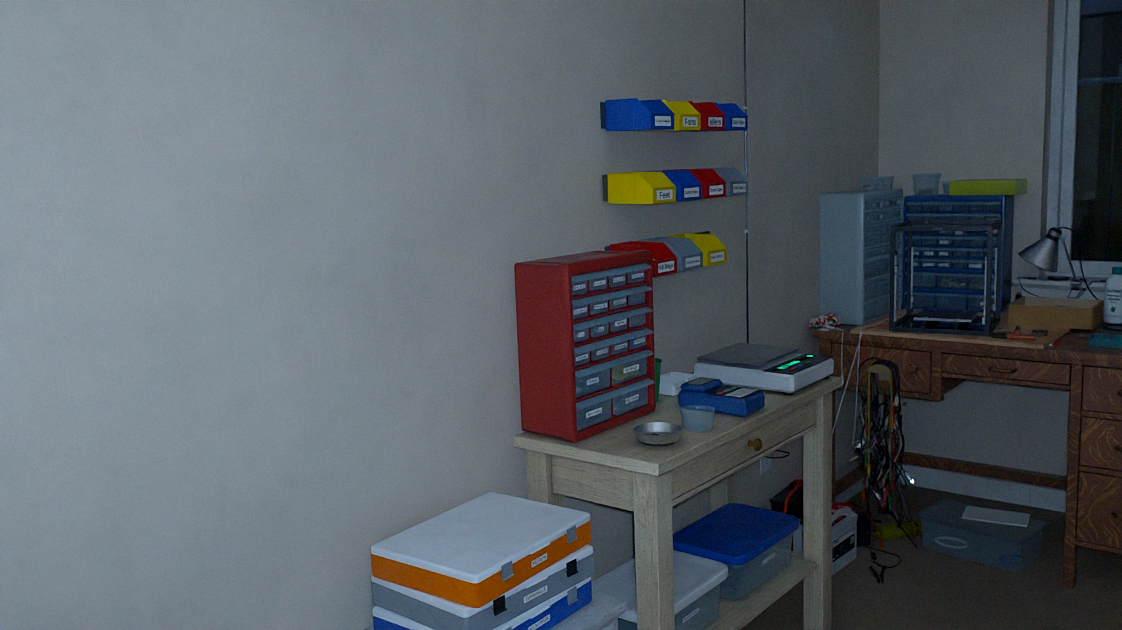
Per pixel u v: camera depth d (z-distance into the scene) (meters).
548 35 2.265
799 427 2.593
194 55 1.583
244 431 1.700
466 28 2.057
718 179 2.665
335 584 1.879
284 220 1.736
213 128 1.617
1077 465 2.939
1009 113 3.554
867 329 3.302
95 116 1.465
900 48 3.765
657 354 2.713
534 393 2.204
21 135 1.386
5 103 1.367
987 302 3.091
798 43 3.266
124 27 1.491
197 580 1.648
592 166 2.427
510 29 2.163
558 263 2.146
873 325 3.355
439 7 1.993
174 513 1.607
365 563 1.935
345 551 1.893
